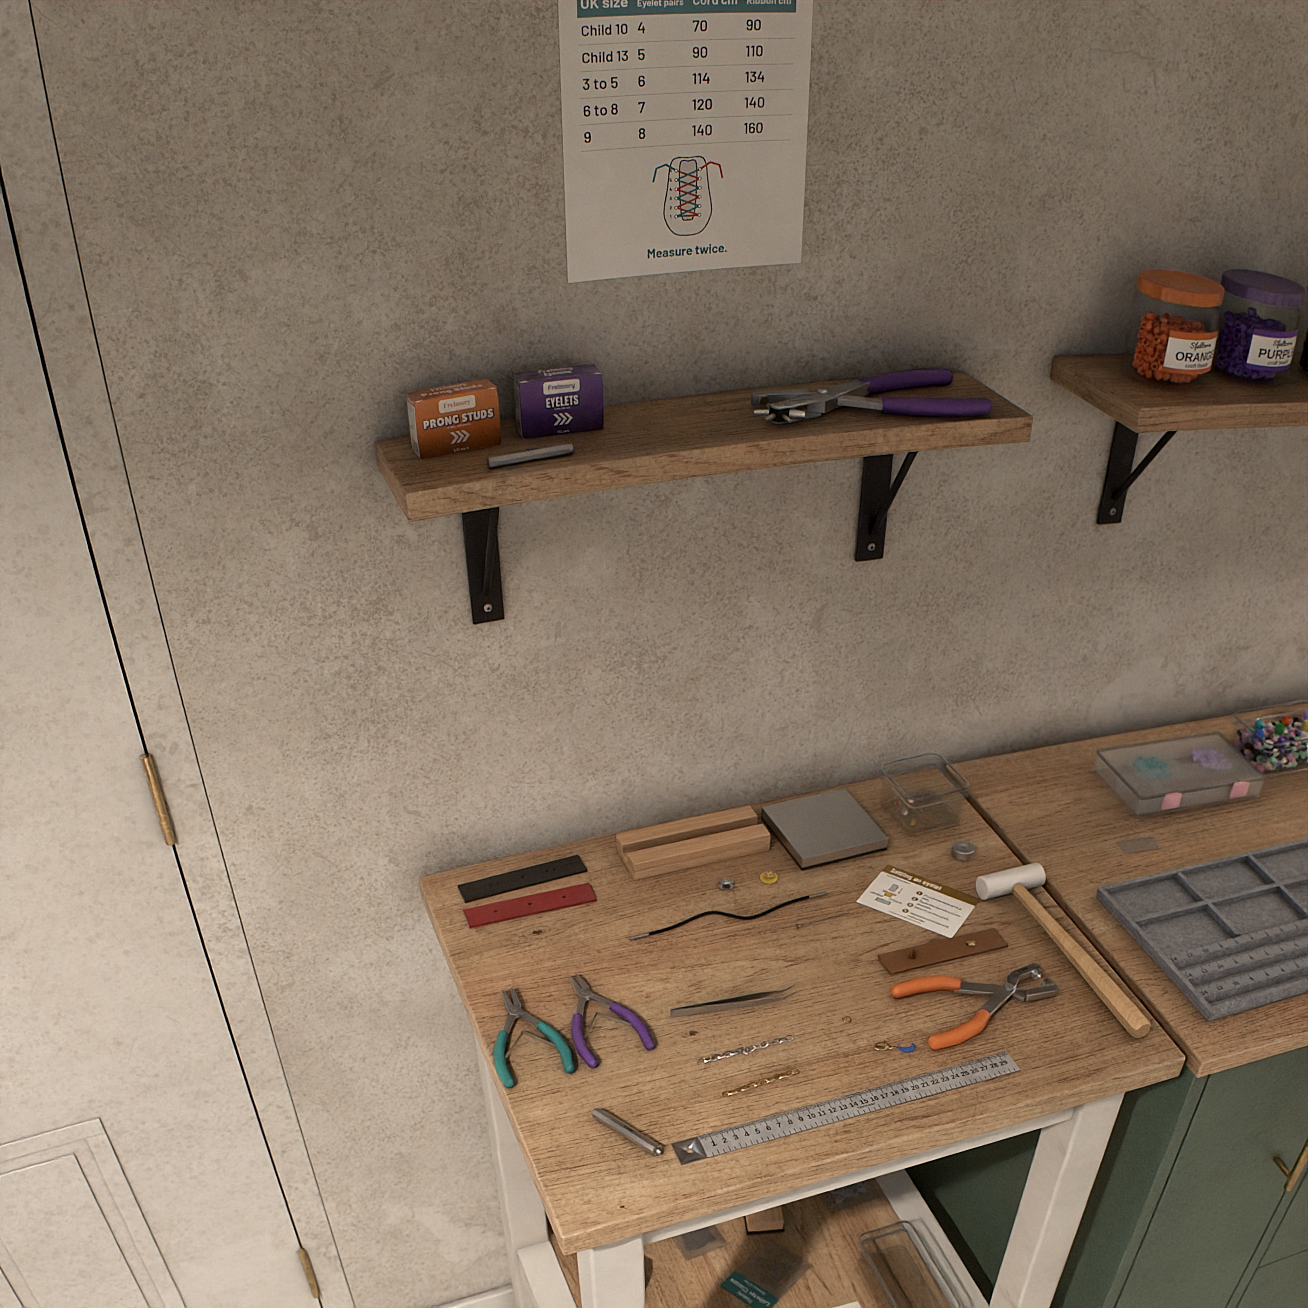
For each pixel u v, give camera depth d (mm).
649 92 934
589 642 1302
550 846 1470
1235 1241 1583
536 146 941
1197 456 1365
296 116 865
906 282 1125
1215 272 1202
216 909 1371
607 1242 1142
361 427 1068
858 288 1117
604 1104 1208
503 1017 1277
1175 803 1485
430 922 1486
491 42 870
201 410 1008
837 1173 1187
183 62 807
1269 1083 1345
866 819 1452
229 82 830
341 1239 1811
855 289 1117
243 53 817
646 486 1200
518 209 975
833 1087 1223
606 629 1298
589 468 1041
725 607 1325
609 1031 1266
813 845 1422
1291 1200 1566
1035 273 1153
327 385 1031
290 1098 1598
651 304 1072
